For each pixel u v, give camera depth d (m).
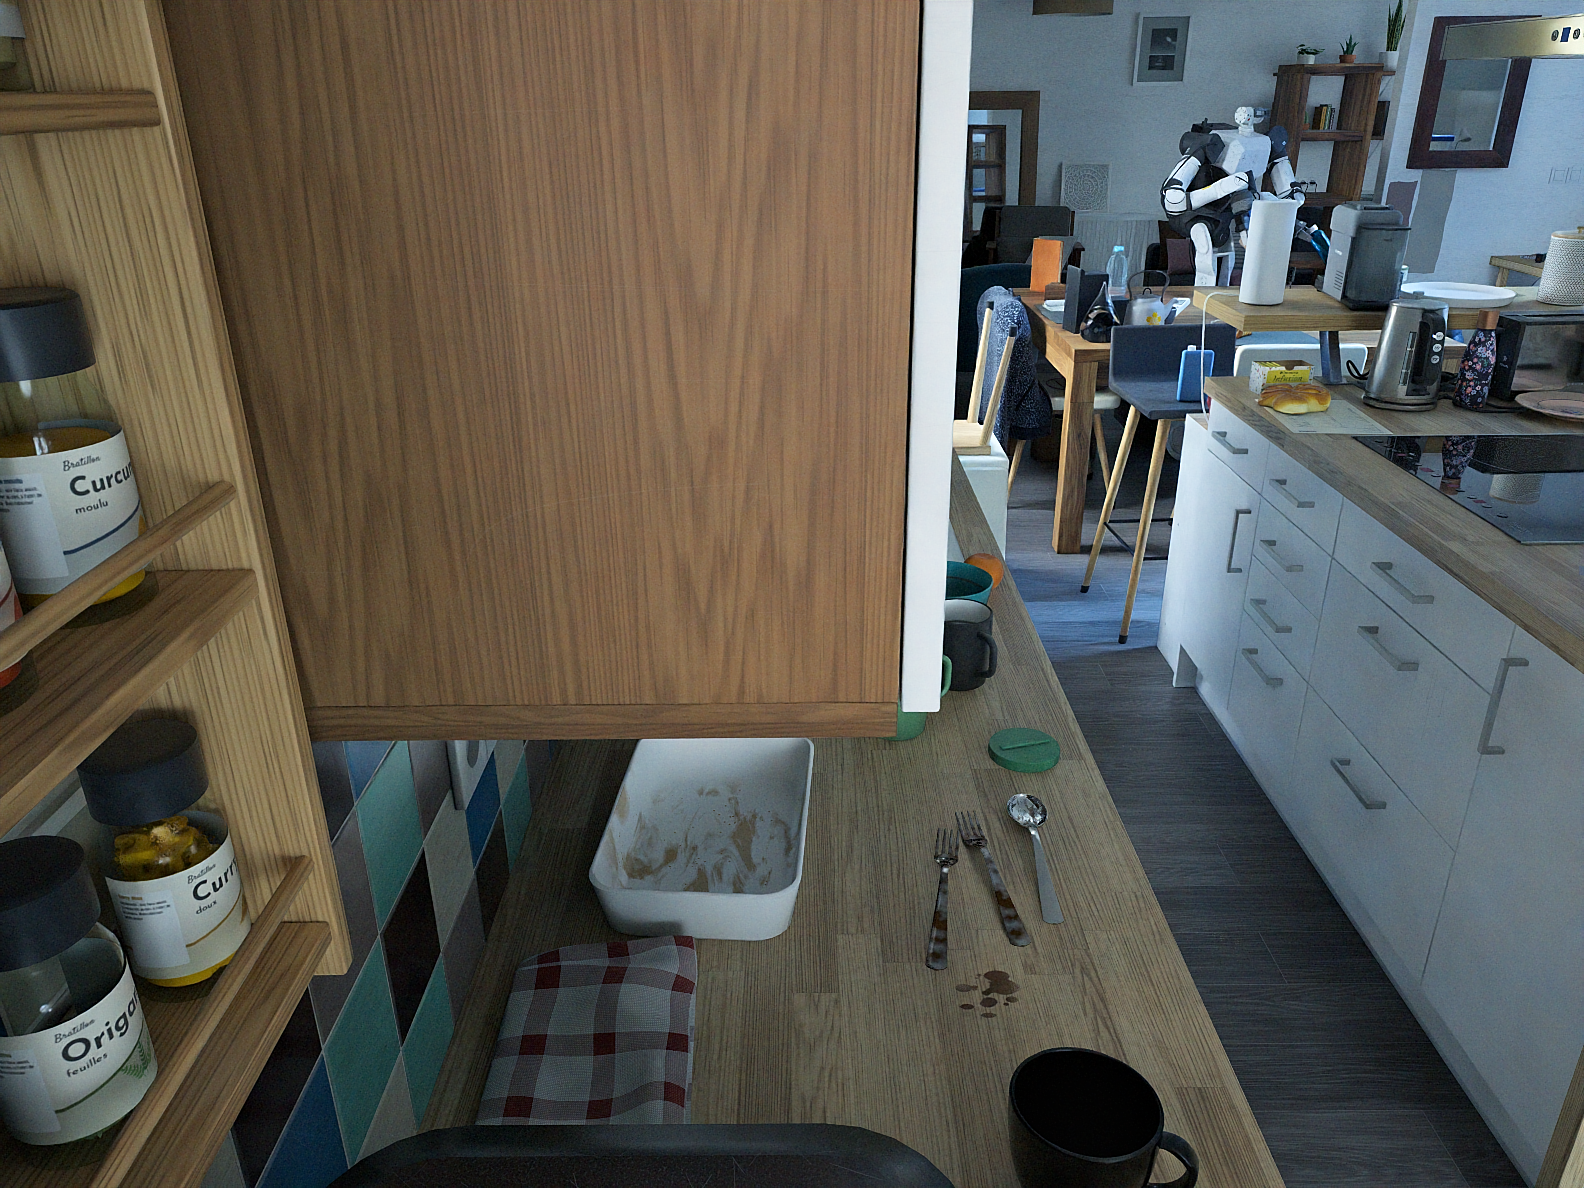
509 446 0.471
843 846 1.170
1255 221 2.891
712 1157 0.463
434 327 0.452
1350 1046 2.107
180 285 0.385
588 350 0.456
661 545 0.488
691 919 1.026
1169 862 2.609
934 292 0.454
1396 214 2.847
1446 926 1.958
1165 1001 0.968
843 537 0.487
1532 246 6.062
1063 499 4.245
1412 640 2.058
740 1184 0.451
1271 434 2.607
